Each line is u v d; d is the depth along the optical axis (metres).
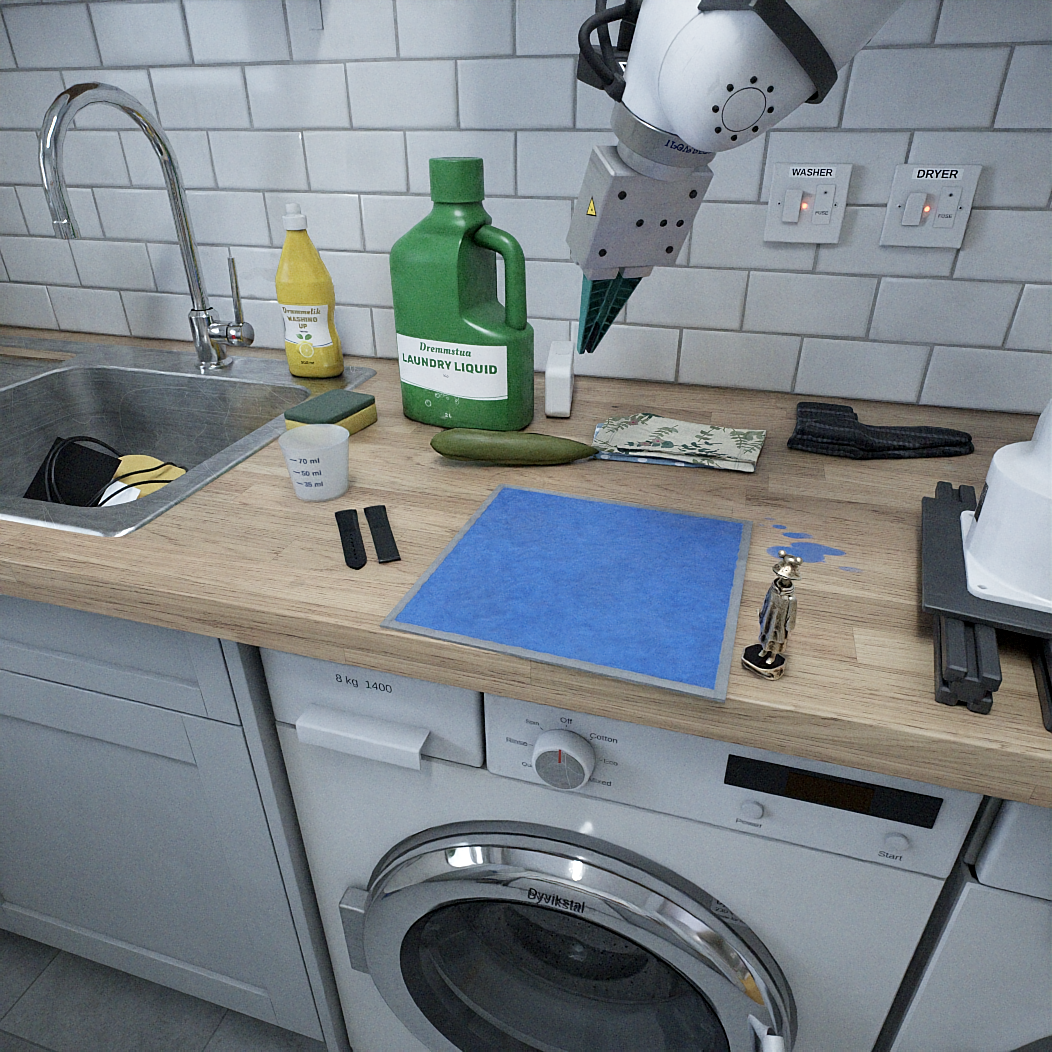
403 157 0.973
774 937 0.654
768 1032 0.654
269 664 0.671
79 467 0.947
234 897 0.884
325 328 1.005
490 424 0.847
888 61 0.782
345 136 0.982
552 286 0.997
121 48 1.013
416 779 0.694
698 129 0.426
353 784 0.726
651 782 0.602
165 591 0.582
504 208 0.967
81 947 1.071
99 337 1.243
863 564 0.608
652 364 1.009
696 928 0.633
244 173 1.047
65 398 1.097
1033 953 0.576
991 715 0.456
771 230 0.878
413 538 0.649
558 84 0.881
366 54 0.927
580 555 0.618
